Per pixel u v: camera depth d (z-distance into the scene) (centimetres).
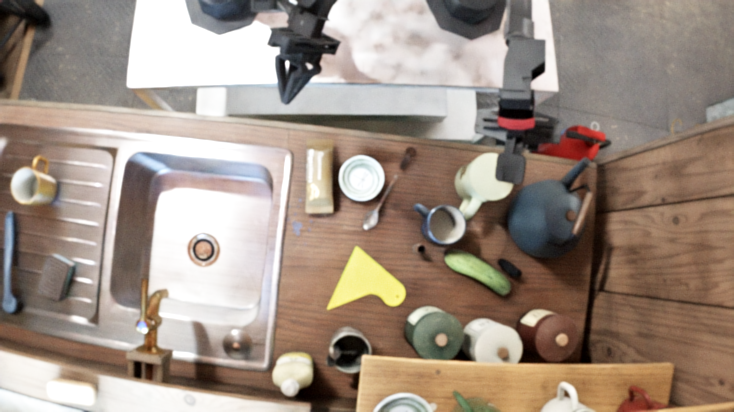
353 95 182.5
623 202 114.7
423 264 113.8
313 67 76.6
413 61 122.6
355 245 112.9
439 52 123.4
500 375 76.0
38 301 105.8
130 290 117.4
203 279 125.9
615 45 221.3
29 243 106.8
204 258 126.4
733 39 229.8
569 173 109.9
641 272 103.4
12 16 198.7
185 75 117.8
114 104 199.6
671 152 96.5
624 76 220.1
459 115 195.6
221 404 80.9
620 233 114.6
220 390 101.9
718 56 227.4
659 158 100.9
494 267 115.1
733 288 73.3
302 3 70.7
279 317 110.1
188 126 112.2
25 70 197.2
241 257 127.3
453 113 195.5
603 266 120.7
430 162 116.0
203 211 127.5
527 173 117.7
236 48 119.4
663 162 99.3
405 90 184.3
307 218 112.6
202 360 107.4
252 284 126.9
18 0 179.1
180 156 112.7
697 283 83.6
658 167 101.1
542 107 214.7
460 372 75.6
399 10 123.6
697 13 228.7
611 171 121.9
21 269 105.8
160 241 125.8
